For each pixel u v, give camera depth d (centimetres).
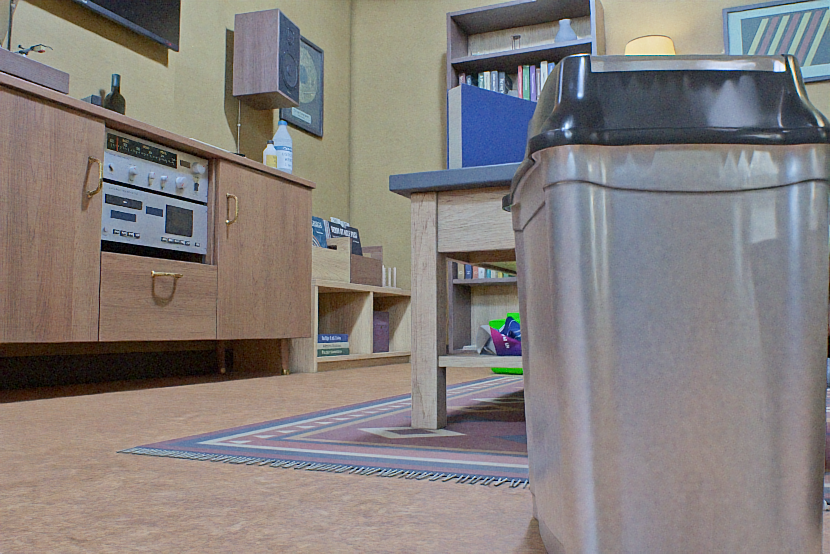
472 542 60.4
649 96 48.2
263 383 245.3
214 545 59.6
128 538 61.4
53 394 201.5
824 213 47.5
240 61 317.7
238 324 252.0
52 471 90.6
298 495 78.0
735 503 46.3
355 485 83.1
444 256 132.1
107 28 261.2
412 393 128.1
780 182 47.7
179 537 61.8
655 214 47.6
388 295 395.8
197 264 233.4
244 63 317.1
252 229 261.4
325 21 409.0
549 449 54.3
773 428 46.8
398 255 413.8
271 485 83.1
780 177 47.7
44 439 117.4
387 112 423.3
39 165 179.6
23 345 225.4
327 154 406.3
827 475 83.4
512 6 367.4
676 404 46.8
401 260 412.8
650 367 47.1
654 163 47.7
